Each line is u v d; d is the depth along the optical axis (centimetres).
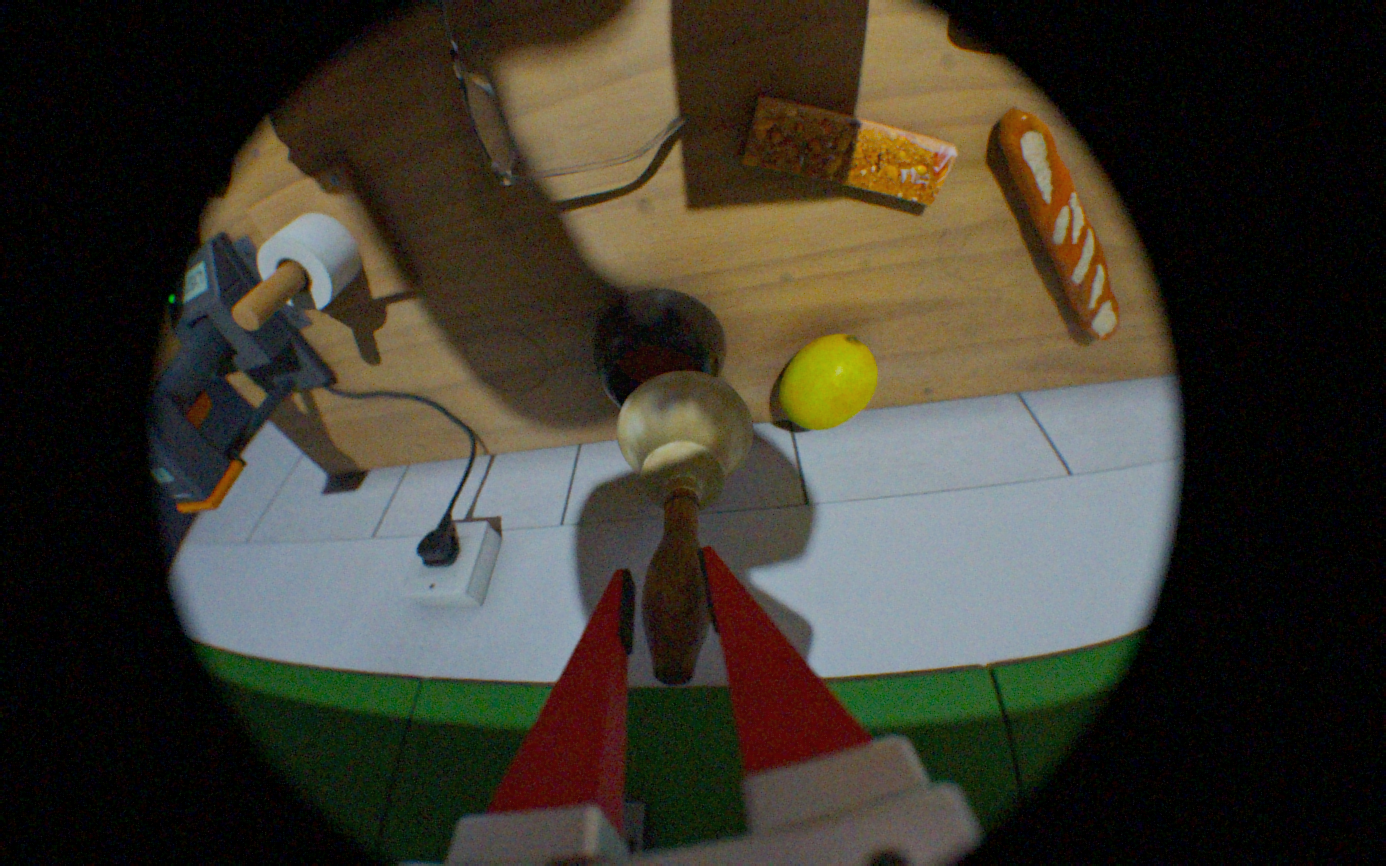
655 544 42.9
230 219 31.9
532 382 45.3
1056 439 40.5
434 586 40.5
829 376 35.5
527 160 29.8
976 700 27.6
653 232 33.5
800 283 36.1
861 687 30.1
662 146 29.0
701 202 31.7
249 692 38.8
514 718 33.6
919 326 38.4
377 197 31.6
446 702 35.4
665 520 19.4
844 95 25.9
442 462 58.1
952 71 23.9
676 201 31.7
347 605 45.4
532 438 51.7
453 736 33.4
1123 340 37.3
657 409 24.4
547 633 39.0
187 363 32.0
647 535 43.8
